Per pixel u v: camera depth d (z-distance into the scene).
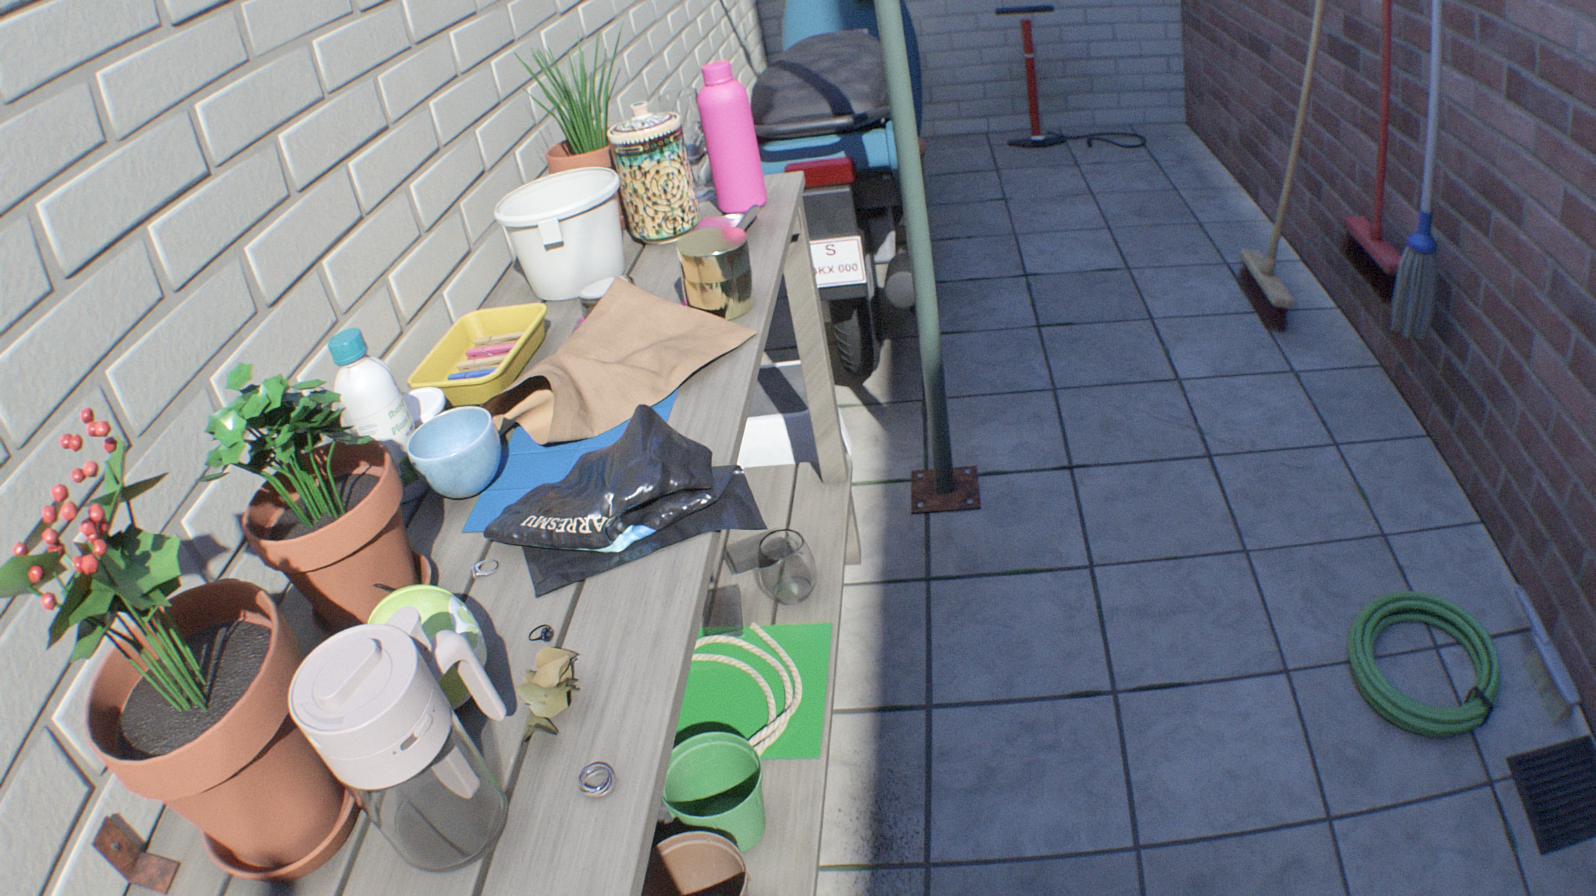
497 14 1.344
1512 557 1.497
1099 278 2.680
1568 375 1.258
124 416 0.631
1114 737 1.440
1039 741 1.464
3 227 0.492
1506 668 1.330
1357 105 2.009
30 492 0.520
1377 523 1.696
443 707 0.529
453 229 1.214
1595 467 1.188
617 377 0.977
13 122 0.487
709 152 1.337
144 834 0.581
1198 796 1.314
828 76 1.922
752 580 1.586
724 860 1.071
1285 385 2.118
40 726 0.500
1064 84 3.714
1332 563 1.637
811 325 1.581
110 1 0.572
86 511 0.581
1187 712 1.447
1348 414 1.989
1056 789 1.383
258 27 0.786
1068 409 2.182
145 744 0.491
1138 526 1.827
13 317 0.507
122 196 0.619
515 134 1.415
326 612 0.714
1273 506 1.796
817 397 1.661
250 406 0.646
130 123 0.621
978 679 1.594
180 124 0.685
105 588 0.415
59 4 0.513
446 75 1.192
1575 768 1.121
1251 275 2.462
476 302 1.275
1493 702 1.261
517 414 0.950
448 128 1.200
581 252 1.195
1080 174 3.367
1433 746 1.259
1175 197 3.096
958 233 3.065
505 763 0.626
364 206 1.003
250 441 0.688
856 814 1.413
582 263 1.204
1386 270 1.849
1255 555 1.698
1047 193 3.250
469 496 0.890
